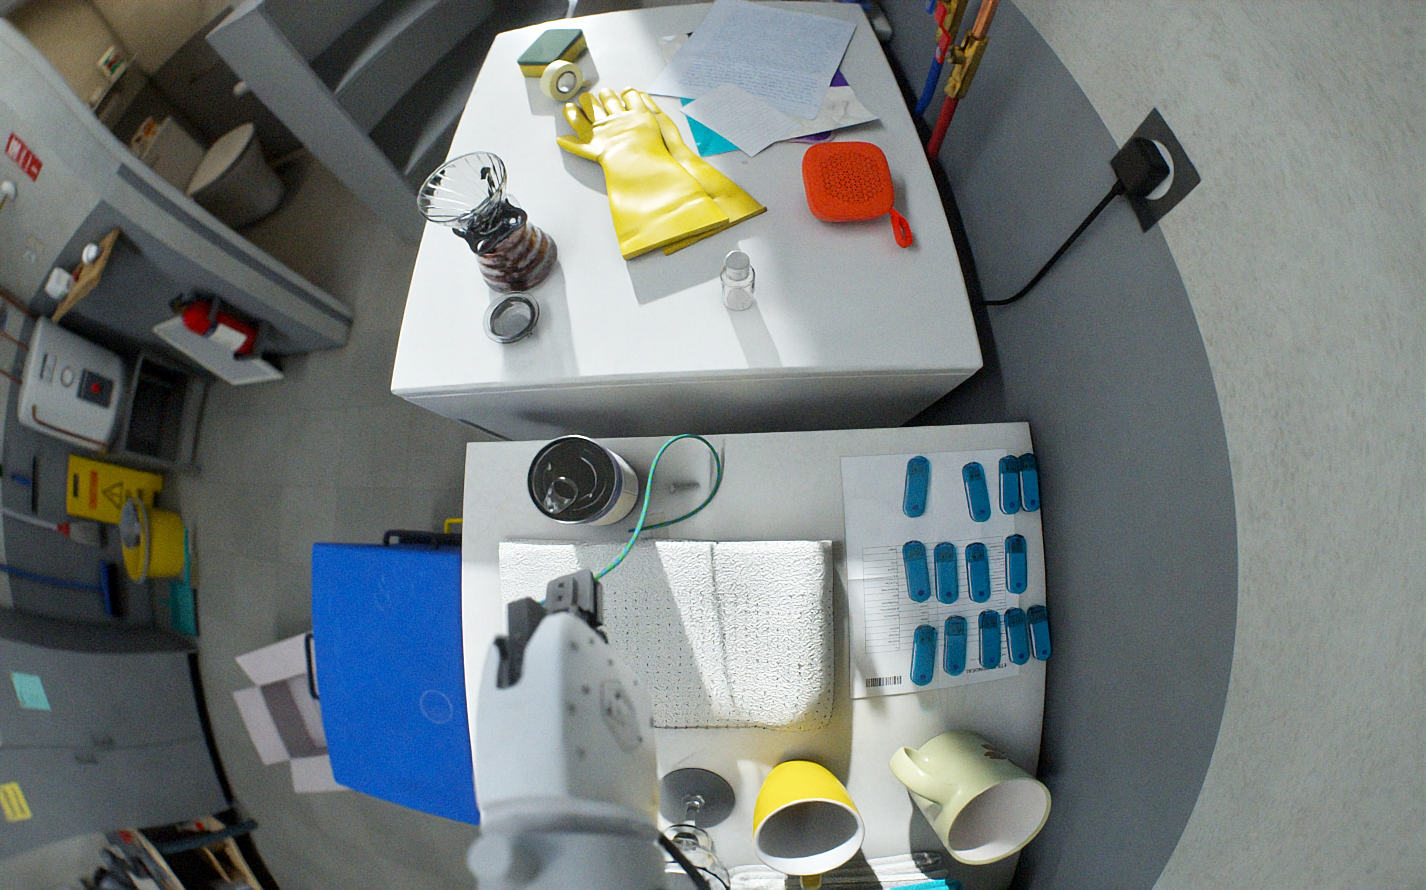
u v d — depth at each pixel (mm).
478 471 497
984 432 472
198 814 793
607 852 129
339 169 1225
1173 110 206
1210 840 109
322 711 790
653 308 463
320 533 1412
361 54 880
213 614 1354
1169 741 219
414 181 1591
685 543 444
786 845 326
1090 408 378
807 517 465
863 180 434
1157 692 252
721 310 458
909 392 513
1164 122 220
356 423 1501
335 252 1709
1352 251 86
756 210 476
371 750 767
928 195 479
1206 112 175
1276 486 174
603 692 205
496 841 116
